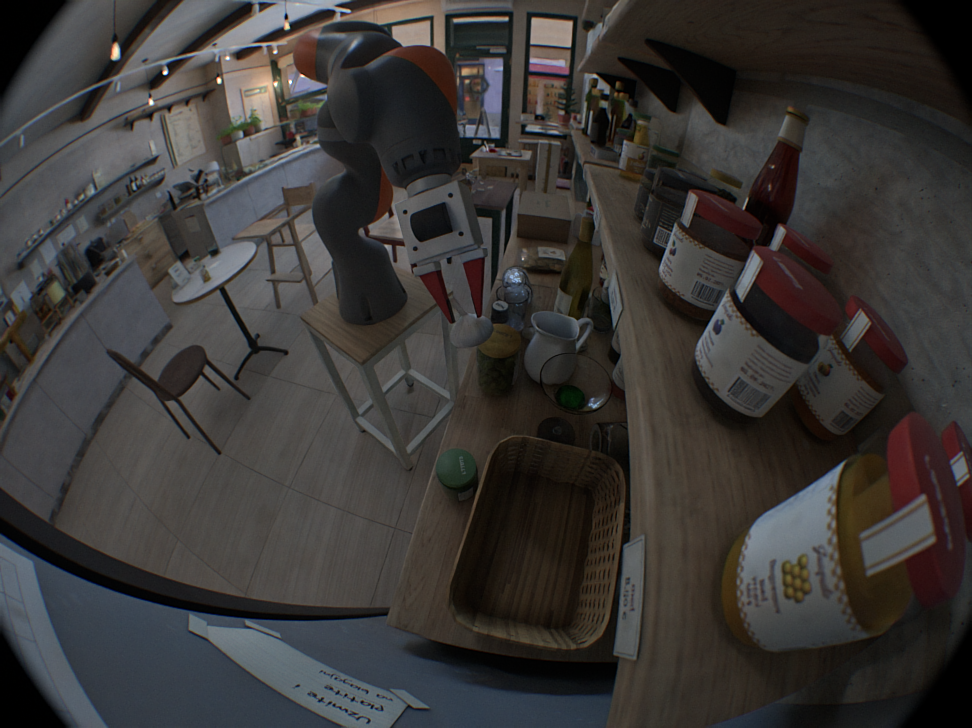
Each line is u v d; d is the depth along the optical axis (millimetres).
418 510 1288
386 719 120
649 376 192
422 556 442
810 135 171
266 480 1310
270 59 3077
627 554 136
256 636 168
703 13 133
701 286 205
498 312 691
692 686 69
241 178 2503
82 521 747
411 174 319
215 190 2294
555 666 410
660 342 214
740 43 160
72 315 943
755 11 78
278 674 123
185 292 1187
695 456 152
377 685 183
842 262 170
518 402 651
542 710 189
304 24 2226
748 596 74
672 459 151
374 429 1404
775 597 61
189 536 1013
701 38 205
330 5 1987
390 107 266
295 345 1964
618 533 379
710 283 199
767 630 58
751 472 141
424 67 254
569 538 459
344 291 891
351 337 902
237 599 237
